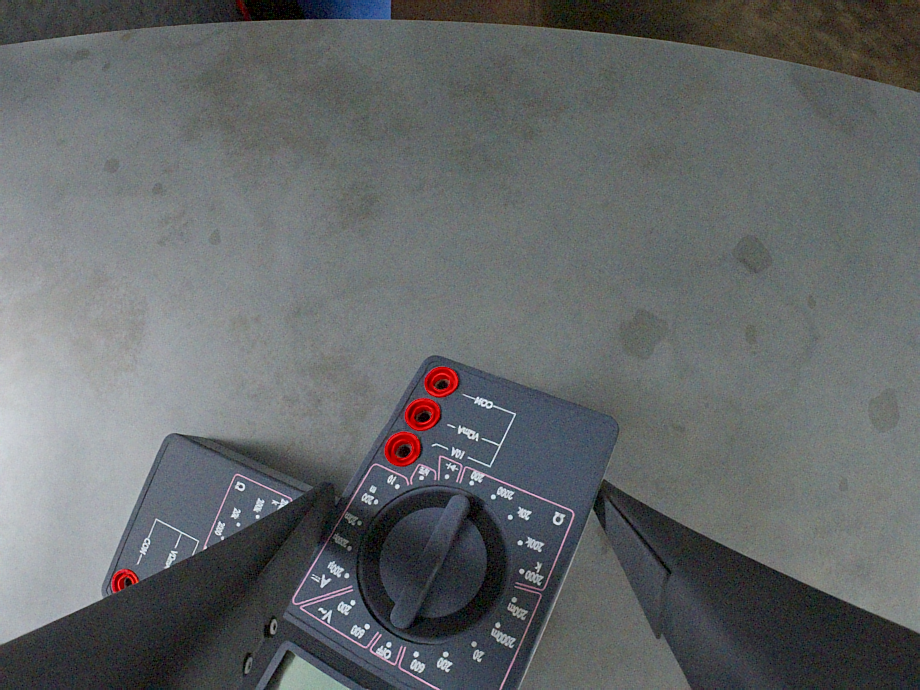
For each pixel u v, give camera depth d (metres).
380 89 0.246
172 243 0.226
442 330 0.214
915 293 0.218
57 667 0.062
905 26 1.375
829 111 0.245
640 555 0.111
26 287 0.221
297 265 0.222
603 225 0.226
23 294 0.221
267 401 0.207
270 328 0.215
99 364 0.211
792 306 0.216
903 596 0.182
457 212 0.228
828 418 0.203
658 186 0.231
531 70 0.249
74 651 0.066
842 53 1.328
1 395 0.208
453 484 0.148
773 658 0.066
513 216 0.227
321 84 0.248
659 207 0.229
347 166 0.235
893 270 0.221
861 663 0.060
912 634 0.064
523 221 0.227
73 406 0.207
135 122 0.244
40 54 0.261
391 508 0.147
